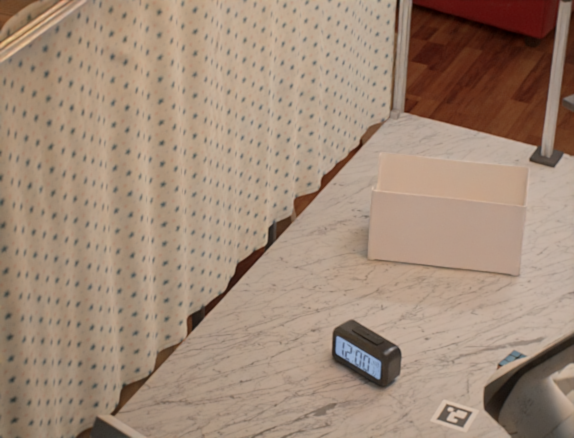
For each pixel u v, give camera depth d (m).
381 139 3.779
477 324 3.204
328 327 3.184
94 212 2.726
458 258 3.340
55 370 2.763
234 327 3.177
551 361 2.295
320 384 3.040
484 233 3.300
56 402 2.796
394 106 3.862
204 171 3.056
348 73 3.584
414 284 3.309
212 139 3.061
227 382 3.038
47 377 2.729
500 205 3.260
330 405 2.991
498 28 5.983
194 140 2.997
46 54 2.466
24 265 2.571
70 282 2.725
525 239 3.453
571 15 6.084
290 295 3.268
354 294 3.276
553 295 3.289
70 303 2.745
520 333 3.183
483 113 5.465
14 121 2.442
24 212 2.537
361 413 2.974
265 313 3.217
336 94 3.569
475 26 5.992
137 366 3.021
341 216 3.509
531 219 3.516
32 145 2.507
